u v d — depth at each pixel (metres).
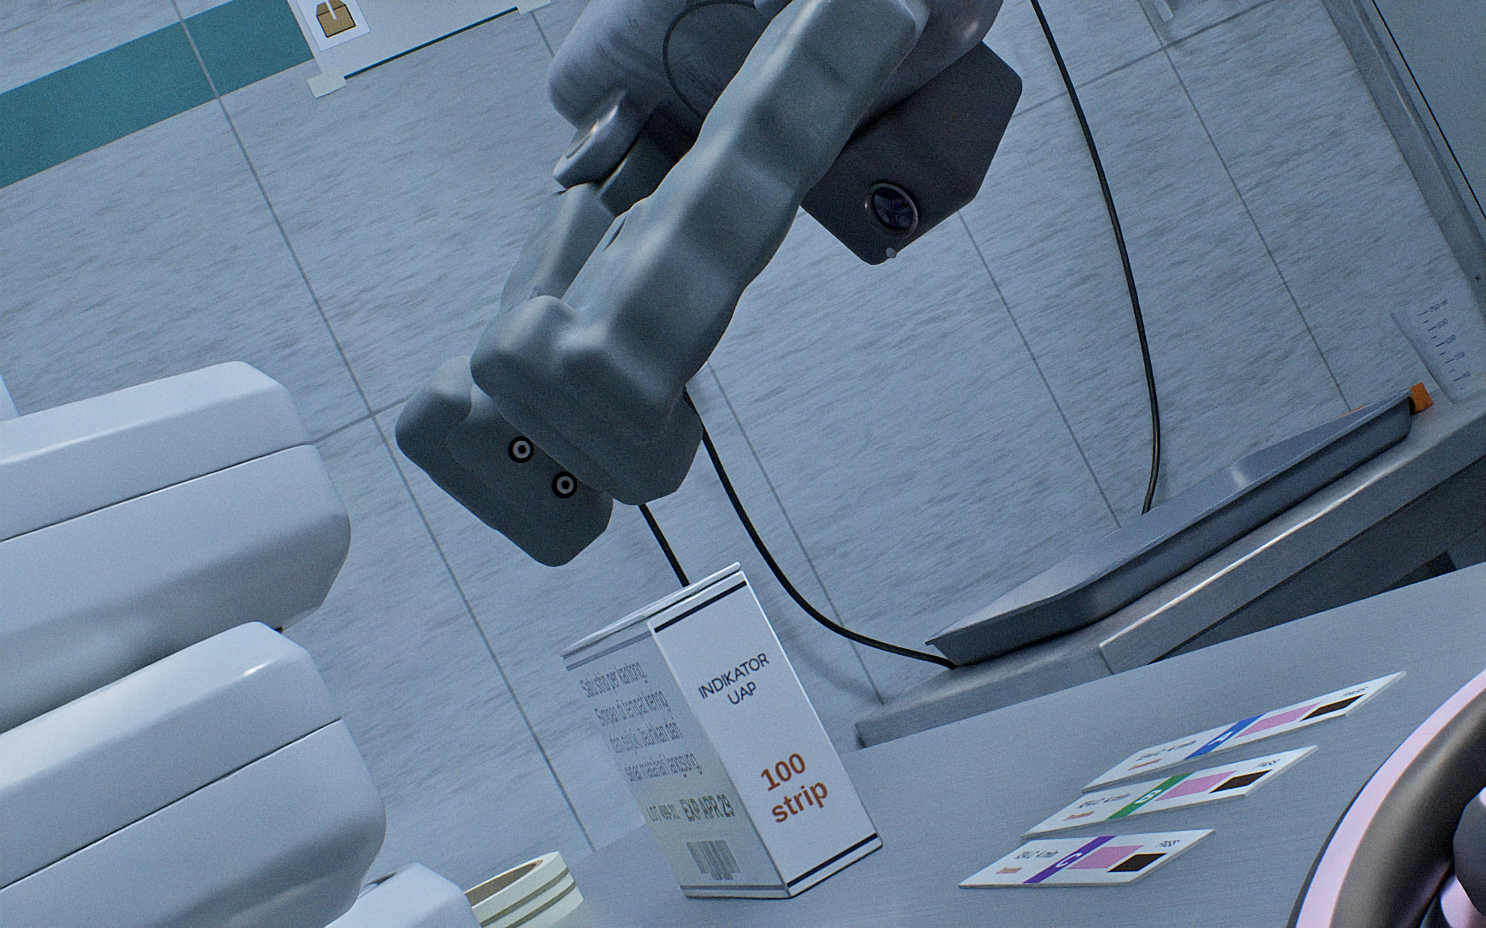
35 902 0.191
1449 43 2.655
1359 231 2.716
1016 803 0.667
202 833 0.203
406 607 2.195
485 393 0.415
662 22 0.477
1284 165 2.694
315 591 0.258
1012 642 2.204
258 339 2.193
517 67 2.354
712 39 0.476
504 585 2.236
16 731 0.198
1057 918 0.500
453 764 2.180
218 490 0.243
